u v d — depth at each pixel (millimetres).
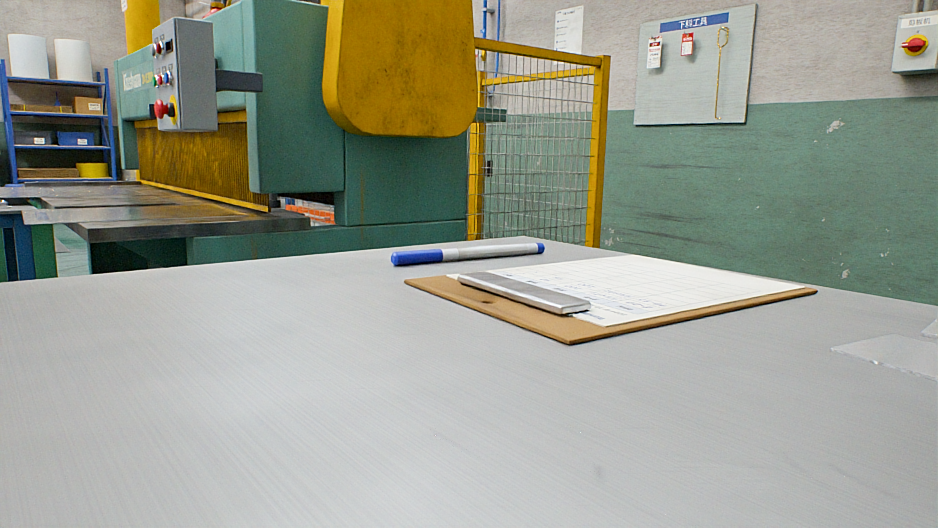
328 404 221
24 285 393
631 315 337
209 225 1405
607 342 302
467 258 519
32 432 195
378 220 1673
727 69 2851
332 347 285
